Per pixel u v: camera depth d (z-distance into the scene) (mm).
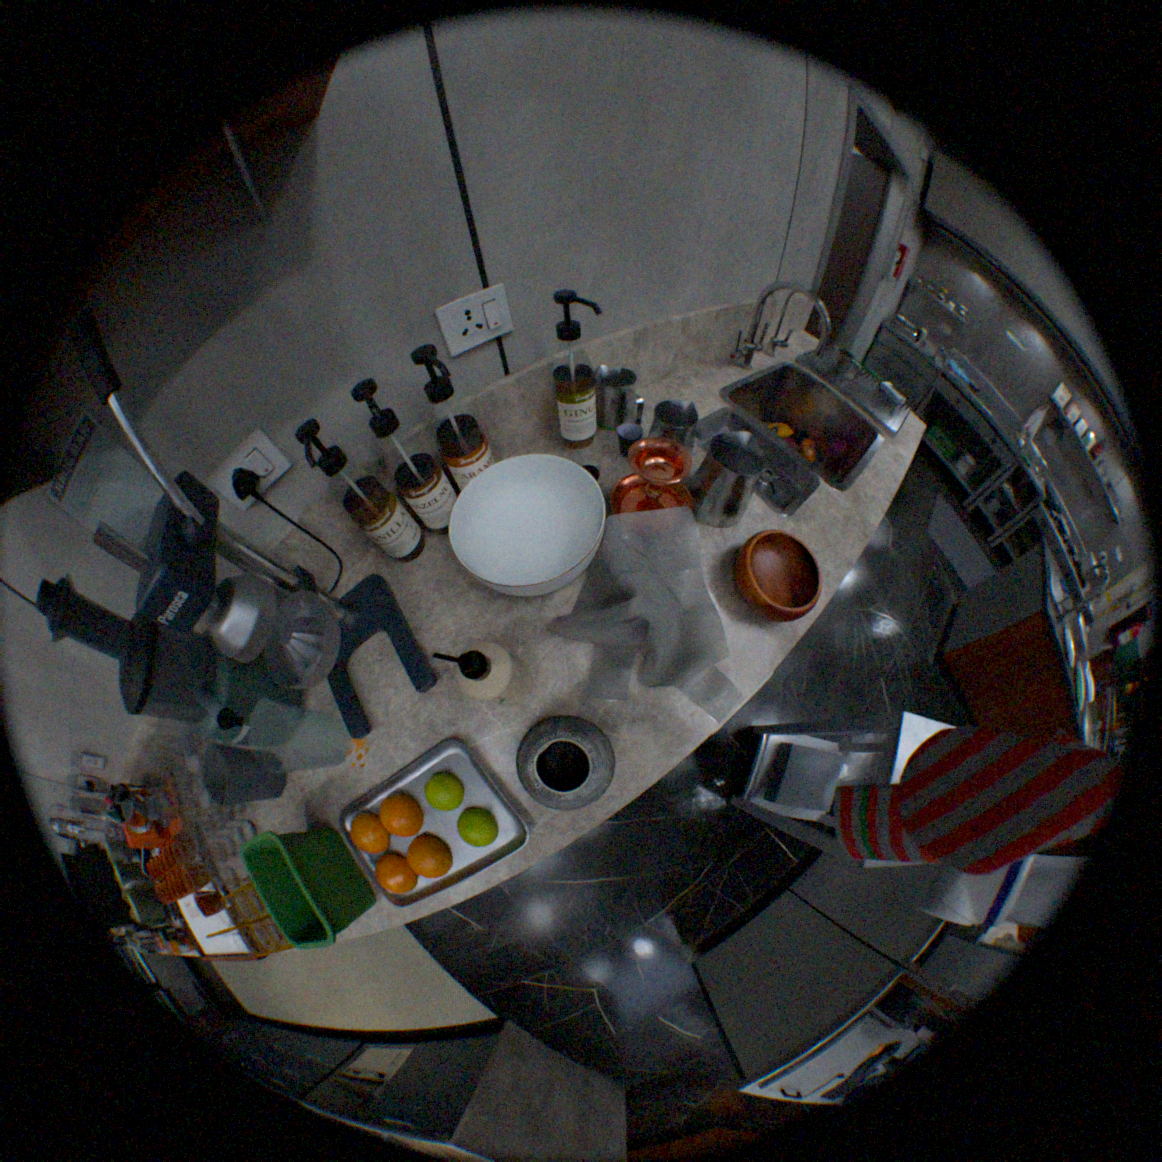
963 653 985
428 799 390
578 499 548
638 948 900
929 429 1659
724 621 489
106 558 154
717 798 1166
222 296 128
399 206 183
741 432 467
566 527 554
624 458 623
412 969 828
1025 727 531
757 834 1074
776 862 1000
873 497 560
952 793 66
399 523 481
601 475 610
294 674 327
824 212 379
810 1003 250
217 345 167
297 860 261
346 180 112
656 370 686
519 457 514
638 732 439
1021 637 580
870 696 1231
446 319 356
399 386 404
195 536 165
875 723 550
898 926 288
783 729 1000
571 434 591
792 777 954
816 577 450
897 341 1343
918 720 451
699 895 990
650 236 382
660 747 428
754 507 563
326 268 199
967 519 1553
